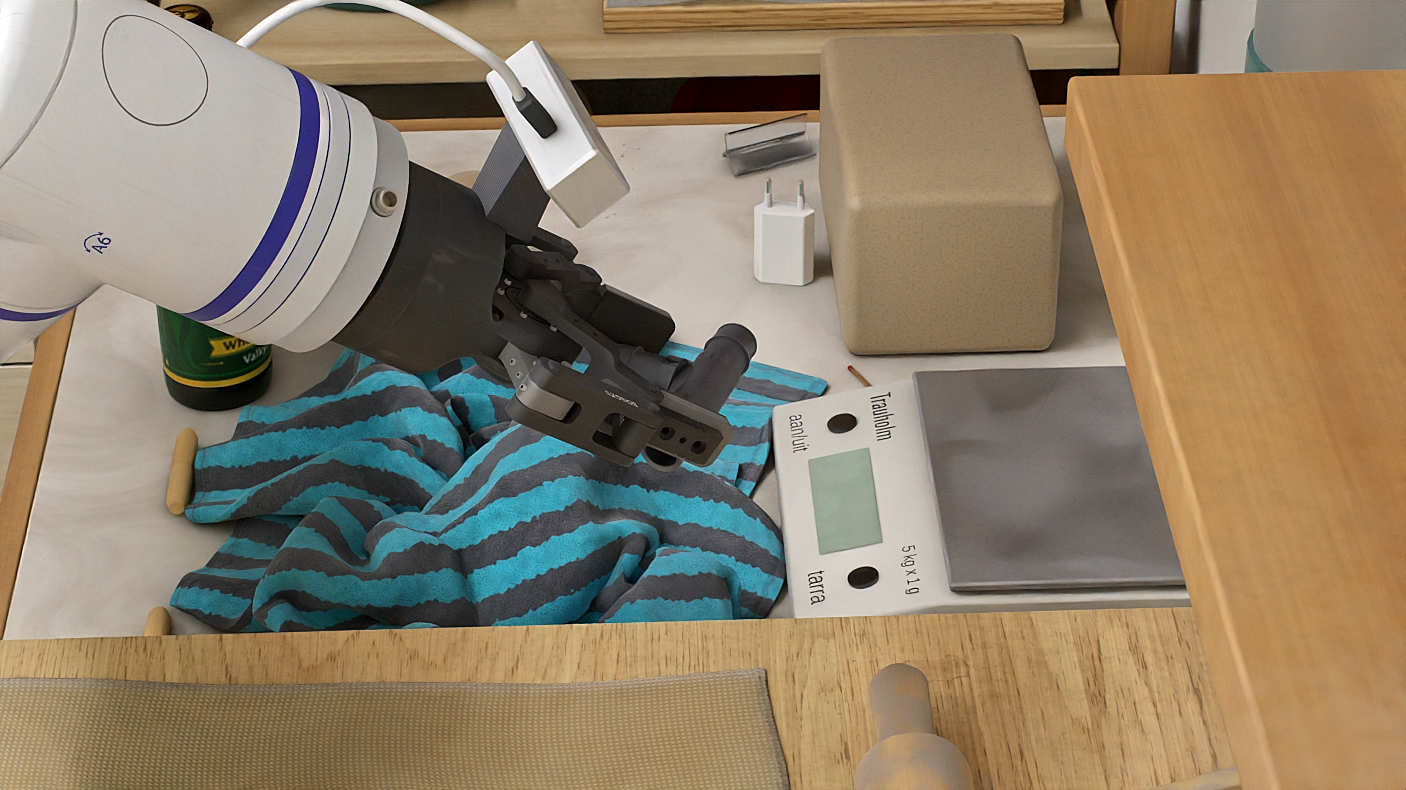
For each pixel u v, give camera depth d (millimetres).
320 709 1456
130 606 1655
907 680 1415
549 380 1227
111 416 1799
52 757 1428
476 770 1420
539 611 1612
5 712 1454
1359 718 659
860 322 1830
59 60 1128
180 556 1690
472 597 1619
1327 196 834
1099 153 853
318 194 1185
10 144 1126
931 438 1694
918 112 1868
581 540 1621
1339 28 1162
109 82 1139
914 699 1405
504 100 1259
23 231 1157
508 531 1622
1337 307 790
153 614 1629
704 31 2138
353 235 1193
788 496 1690
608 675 1478
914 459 1692
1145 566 1600
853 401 1748
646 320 1356
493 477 1649
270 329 1209
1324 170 846
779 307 1892
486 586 1621
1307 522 715
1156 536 1621
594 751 1431
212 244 1172
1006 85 1895
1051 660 1486
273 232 1178
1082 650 1493
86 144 1137
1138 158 851
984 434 1697
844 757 1430
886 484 1680
